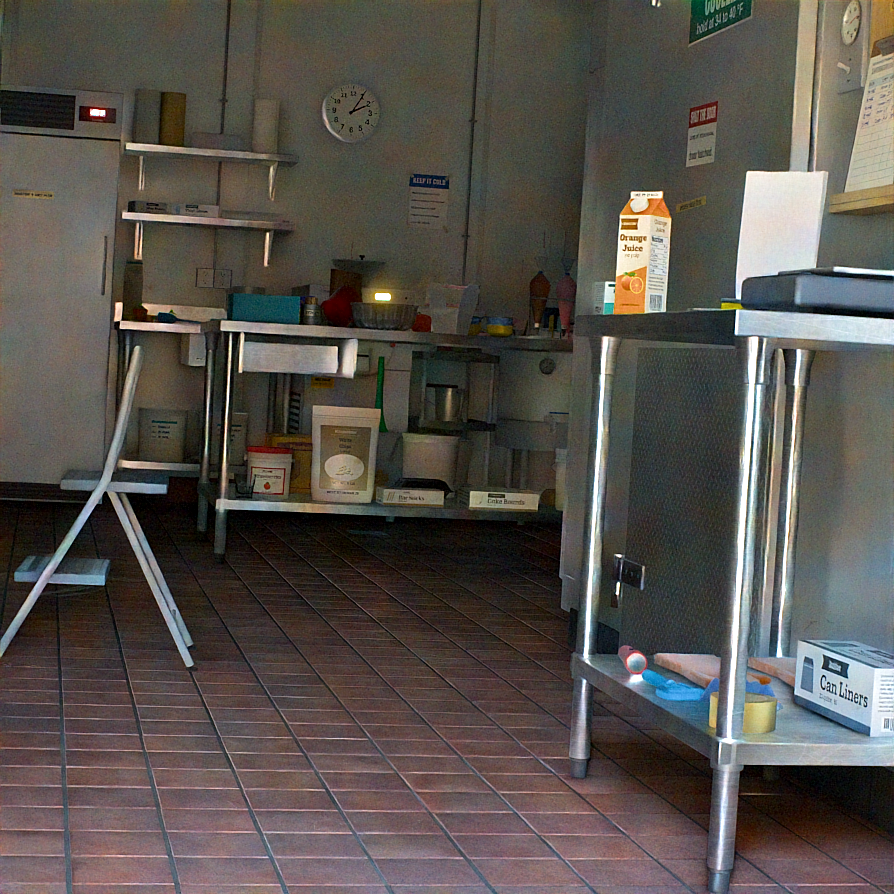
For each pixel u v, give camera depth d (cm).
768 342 292.2
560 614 626.5
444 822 334.1
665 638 459.4
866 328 293.7
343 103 992.0
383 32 997.1
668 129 476.2
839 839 337.6
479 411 1018.4
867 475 362.5
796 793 373.7
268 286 992.5
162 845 307.3
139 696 436.7
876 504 358.0
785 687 351.1
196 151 954.5
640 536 482.3
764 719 304.5
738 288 355.5
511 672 502.3
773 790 375.4
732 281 426.5
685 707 324.0
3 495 903.4
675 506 456.9
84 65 967.8
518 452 1023.8
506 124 1012.8
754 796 368.9
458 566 756.0
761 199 352.8
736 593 294.7
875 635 355.5
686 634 444.7
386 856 308.9
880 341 294.2
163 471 987.0
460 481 960.5
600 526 374.1
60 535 785.1
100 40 968.7
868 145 357.2
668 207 473.4
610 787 370.0
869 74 363.4
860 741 301.7
